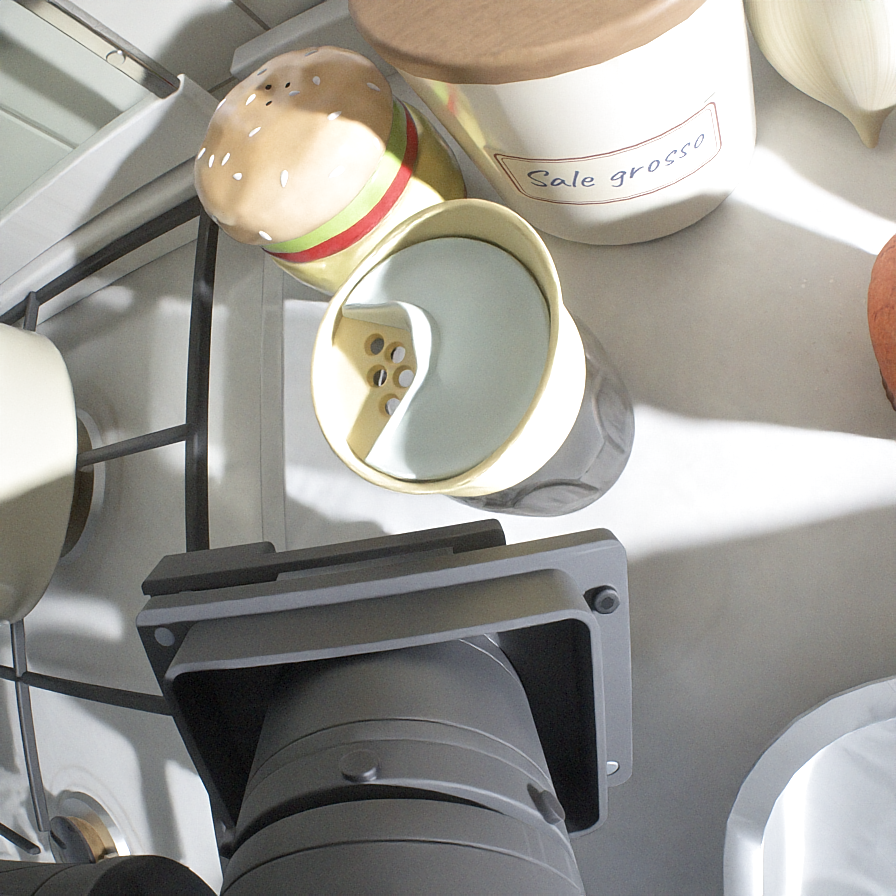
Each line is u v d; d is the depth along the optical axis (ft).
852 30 0.462
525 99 0.474
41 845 1.193
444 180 0.731
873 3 0.431
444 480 0.448
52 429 0.963
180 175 0.992
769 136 0.676
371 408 0.481
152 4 0.752
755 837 0.410
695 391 0.680
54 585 1.232
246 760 0.459
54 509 0.957
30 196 0.968
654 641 0.657
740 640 0.619
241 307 1.091
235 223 0.642
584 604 0.392
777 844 0.485
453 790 0.272
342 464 0.851
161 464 1.119
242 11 0.813
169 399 1.136
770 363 0.648
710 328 0.682
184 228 1.120
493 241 0.451
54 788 1.176
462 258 0.464
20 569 0.926
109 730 1.102
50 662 1.214
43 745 1.205
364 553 0.482
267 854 0.237
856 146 0.626
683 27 0.407
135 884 0.243
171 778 1.016
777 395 0.641
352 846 0.228
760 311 0.660
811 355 0.630
